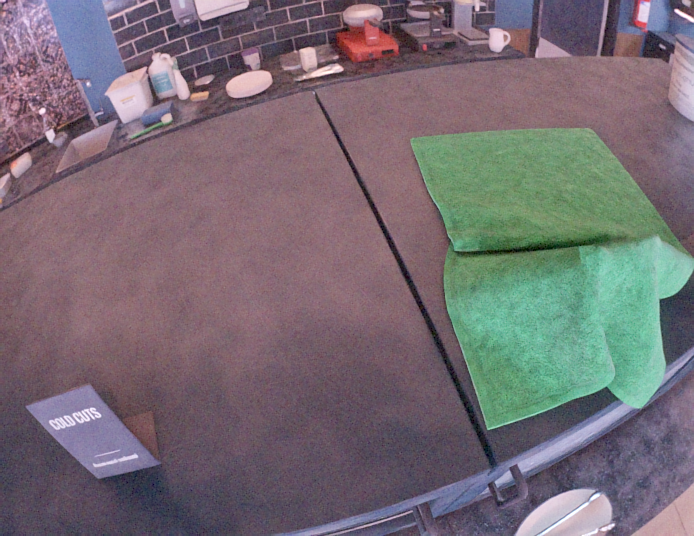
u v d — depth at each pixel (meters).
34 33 1.502
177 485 0.278
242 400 0.328
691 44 0.500
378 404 0.317
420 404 0.313
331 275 0.406
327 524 0.257
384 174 0.499
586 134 0.527
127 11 1.632
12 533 0.222
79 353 0.367
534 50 2.646
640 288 0.262
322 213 0.464
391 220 0.446
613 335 0.289
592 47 2.904
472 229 0.405
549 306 0.295
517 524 0.626
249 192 0.503
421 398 0.316
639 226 0.402
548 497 0.649
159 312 0.395
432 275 0.394
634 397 0.283
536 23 2.464
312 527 0.255
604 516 0.586
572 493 0.635
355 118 0.594
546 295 0.295
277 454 0.295
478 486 0.392
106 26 1.645
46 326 0.395
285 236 0.446
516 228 0.401
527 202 0.441
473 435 0.291
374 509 0.261
